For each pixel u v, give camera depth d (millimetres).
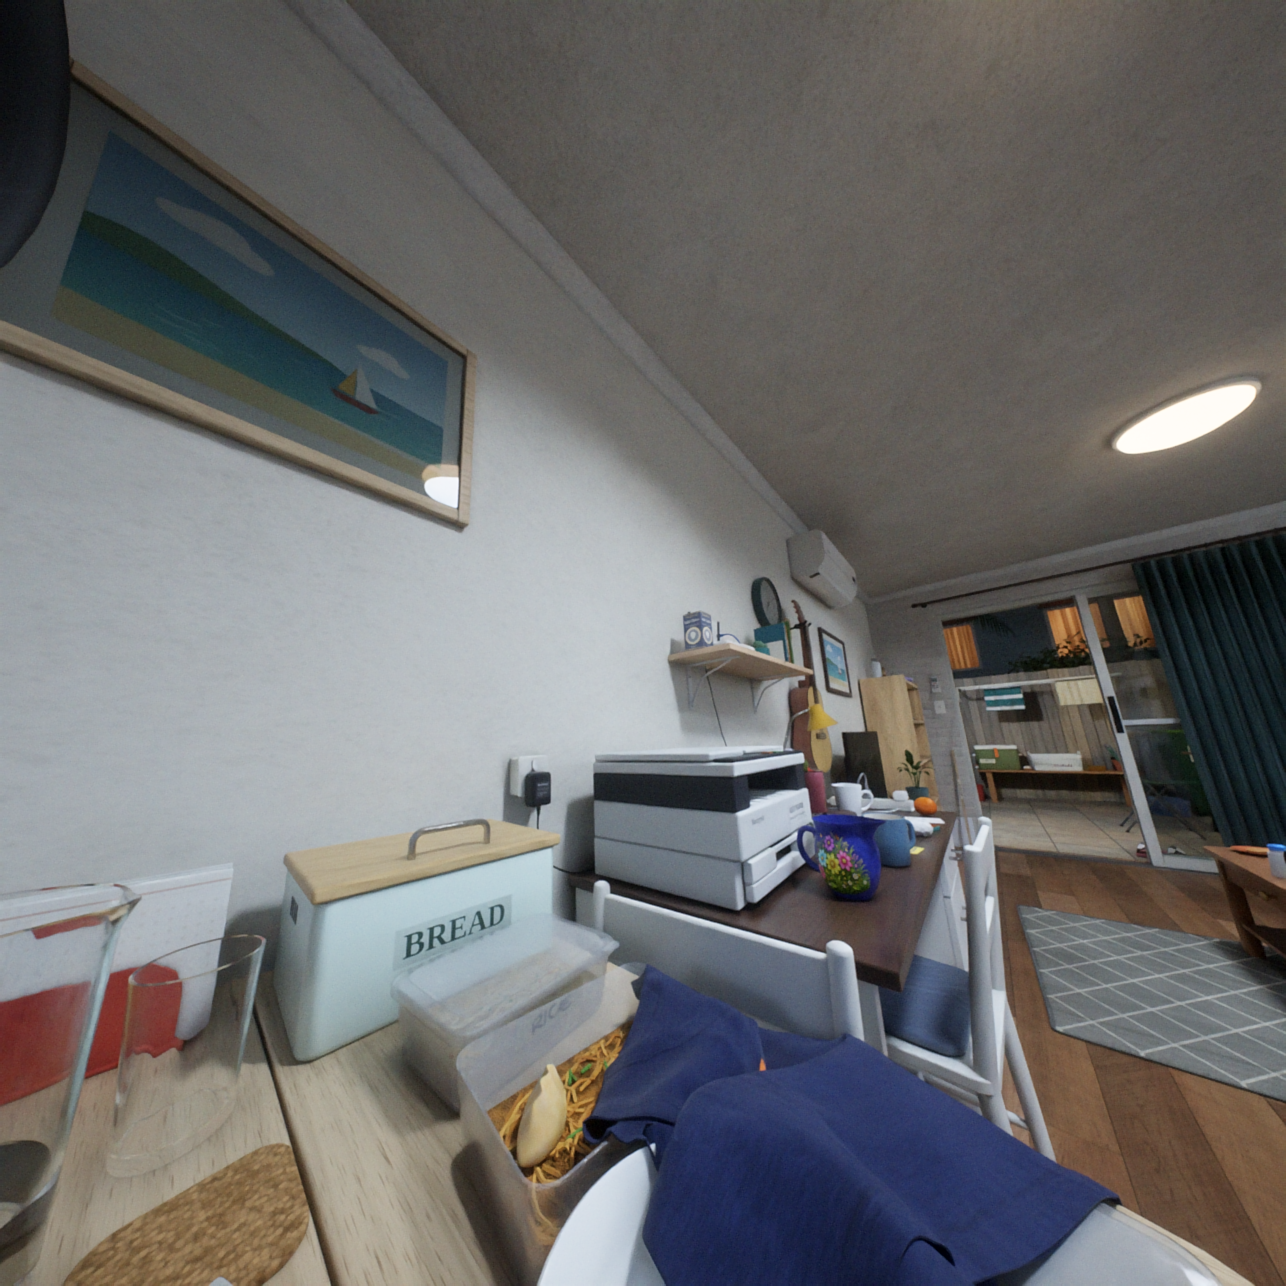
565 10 758
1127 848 3232
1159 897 2307
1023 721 5637
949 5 768
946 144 950
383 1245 210
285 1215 221
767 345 1422
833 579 2497
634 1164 190
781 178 998
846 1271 151
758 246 1134
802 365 1504
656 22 775
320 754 571
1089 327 1400
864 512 2521
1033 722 5569
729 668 1450
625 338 1348
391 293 749
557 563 980
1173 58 839
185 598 496
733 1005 429
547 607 932
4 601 402
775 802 750
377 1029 370
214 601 515
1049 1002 1458
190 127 579
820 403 1679
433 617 726
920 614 3847
